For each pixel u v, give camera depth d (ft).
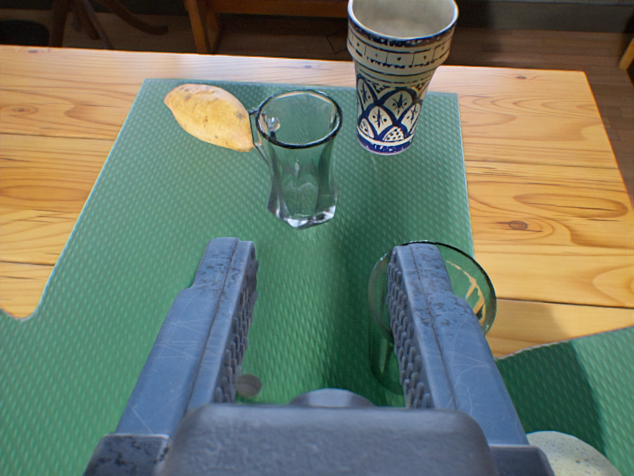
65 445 1.063
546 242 1.368
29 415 1.102
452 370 0.252
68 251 1.365
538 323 1.225
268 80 1.808
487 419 0.226
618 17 6.745
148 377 0.242
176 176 1.523
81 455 1.050
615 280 1.294
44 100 1.757
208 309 0.287
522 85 1.772
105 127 1.670
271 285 1.290
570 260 1.332
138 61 1.887
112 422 1.090
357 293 1.272
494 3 6.742
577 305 1.256
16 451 1.058
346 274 1.307
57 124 1.681
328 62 1.868
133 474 0.193
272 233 1.389
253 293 0.382
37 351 1.191
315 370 1.153
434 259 0.346
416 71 1.252
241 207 1.446
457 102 1.715
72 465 1.038
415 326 0.287
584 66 6.510
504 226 1.402
